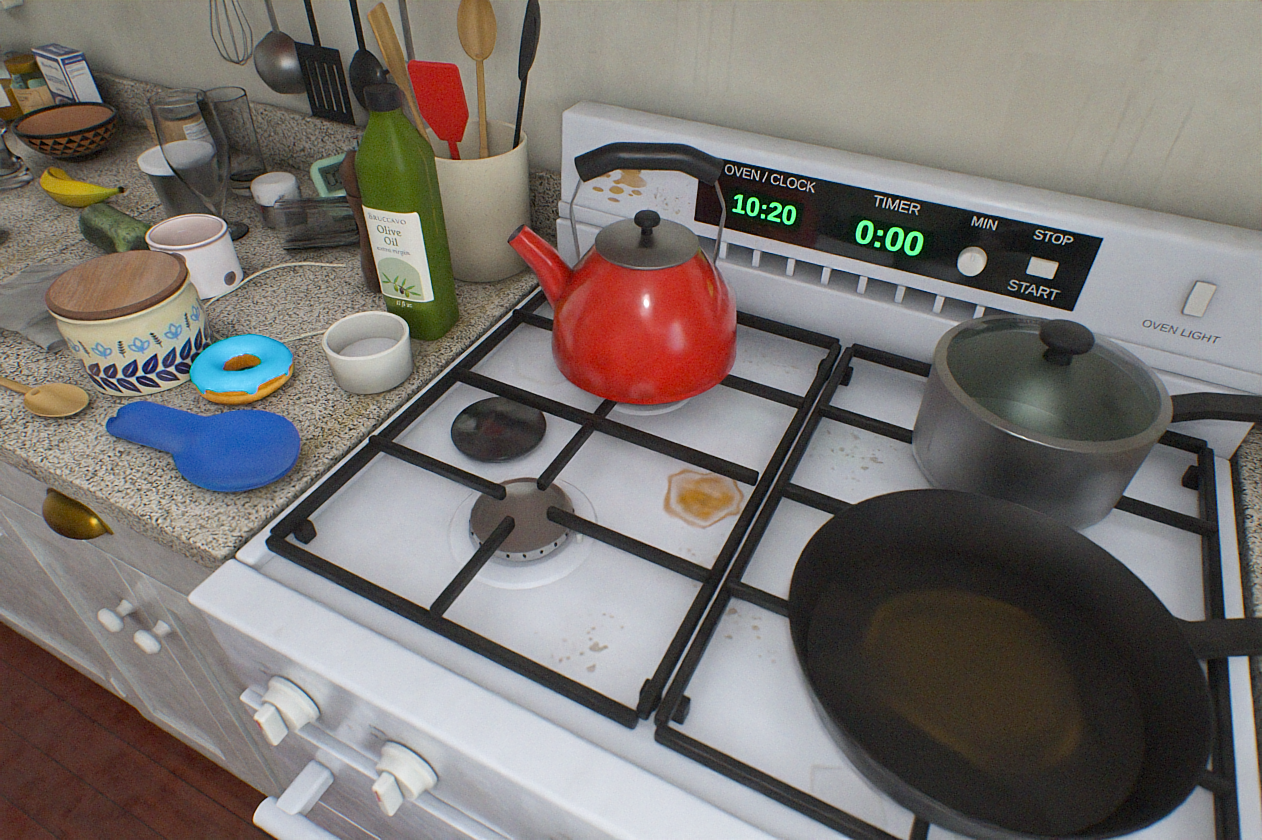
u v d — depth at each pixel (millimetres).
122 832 1359
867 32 774
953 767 498
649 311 728
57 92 1315
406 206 791
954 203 768
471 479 695
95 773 1436
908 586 603
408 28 963
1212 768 526
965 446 637
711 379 778
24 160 1267
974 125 778
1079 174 760
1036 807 480
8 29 1414
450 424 811
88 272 812
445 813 646
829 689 538
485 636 622
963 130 785
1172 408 622
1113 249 725
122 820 1374
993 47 732
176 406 811
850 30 780
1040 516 597
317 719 672
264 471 730
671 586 659
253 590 636
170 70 1278
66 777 1430
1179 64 676
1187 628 532
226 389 789
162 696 1269
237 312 942
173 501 711
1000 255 770
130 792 1411
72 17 1314
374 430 798
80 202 1125
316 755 712
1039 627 577
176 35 1224
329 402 817
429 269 844
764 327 906
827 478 757
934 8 736
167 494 717
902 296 834
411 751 599
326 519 712
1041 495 620
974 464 638
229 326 920
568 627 628
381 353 797
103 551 911
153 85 1304
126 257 836
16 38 1419
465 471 702
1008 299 789
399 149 764
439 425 810
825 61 808
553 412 776
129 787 1417
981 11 720
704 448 787
